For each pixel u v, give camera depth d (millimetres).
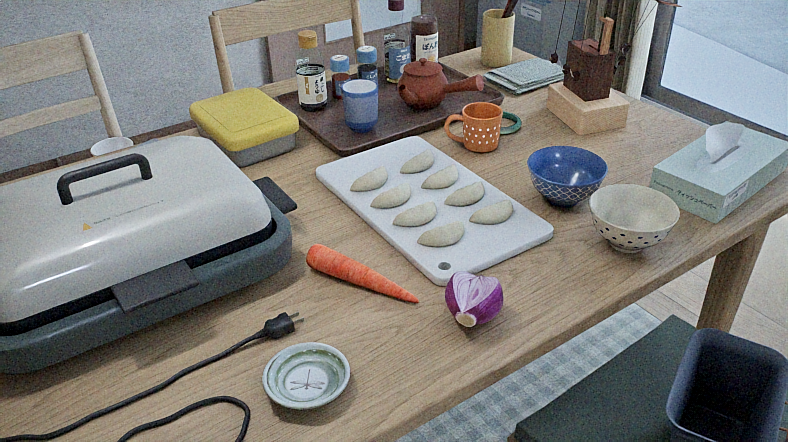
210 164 923
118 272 798
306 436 717
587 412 1065
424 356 807
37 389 777
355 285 917
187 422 735
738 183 1011
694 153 1087
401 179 1111
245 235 876
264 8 1710
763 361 979
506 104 1365
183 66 2710
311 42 1266
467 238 974
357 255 970
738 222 1016
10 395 771
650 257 952
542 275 925
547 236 983
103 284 793
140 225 809
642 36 2500
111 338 806
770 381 969
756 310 1900
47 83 2454
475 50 1609
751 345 986
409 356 808
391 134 1223
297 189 1119
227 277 859
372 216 1025
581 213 1044
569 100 1262
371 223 1019
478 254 943
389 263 954
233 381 782
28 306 754
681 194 1038
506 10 1452
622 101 1254
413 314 867
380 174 1089
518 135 1256
